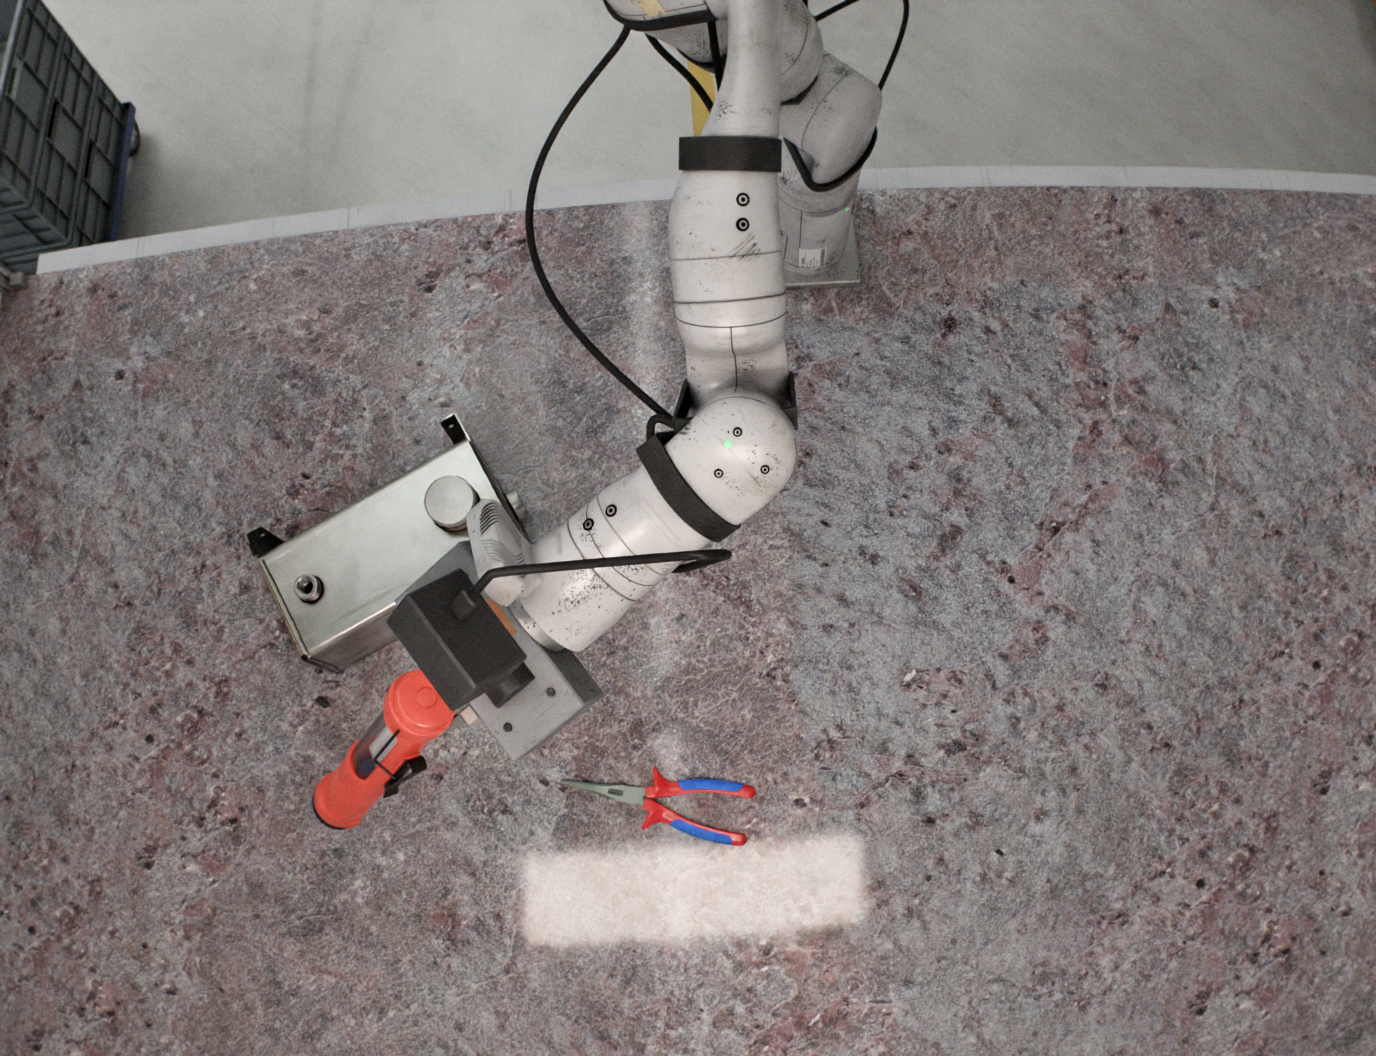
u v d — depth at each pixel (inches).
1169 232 54.84
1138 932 48.14
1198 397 53.04
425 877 49.77
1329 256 54.39
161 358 55.25
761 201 28.60
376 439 53.92
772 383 31.52
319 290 55.62
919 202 55.49
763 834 49.72
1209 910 48.17
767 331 29.39
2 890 50.03
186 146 96.47
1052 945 48.21
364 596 47.75
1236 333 53.65
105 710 51.71
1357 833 48.50
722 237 28.52
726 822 49.88
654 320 54.63
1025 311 54.16
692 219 28.66
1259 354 53.39
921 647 51.12
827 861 49.38
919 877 49.09
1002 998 47.83
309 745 51.11
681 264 29.22
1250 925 47.92
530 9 97.87
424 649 27.26
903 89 94.93
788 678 51.05
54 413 54.91
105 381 55.14
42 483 54.16
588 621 31.43
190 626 52.40
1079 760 49.83
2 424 54.93
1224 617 50.86
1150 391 53.17
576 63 96.44
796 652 51.27
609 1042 48.07
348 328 55.13
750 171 28.23
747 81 27.42
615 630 51.73
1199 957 47.75
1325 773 49.16
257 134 96.33
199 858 50.18
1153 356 53.52
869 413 53.36
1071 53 95.40
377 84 96.83
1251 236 54.71
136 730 51.47
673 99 95.33
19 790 51.03
